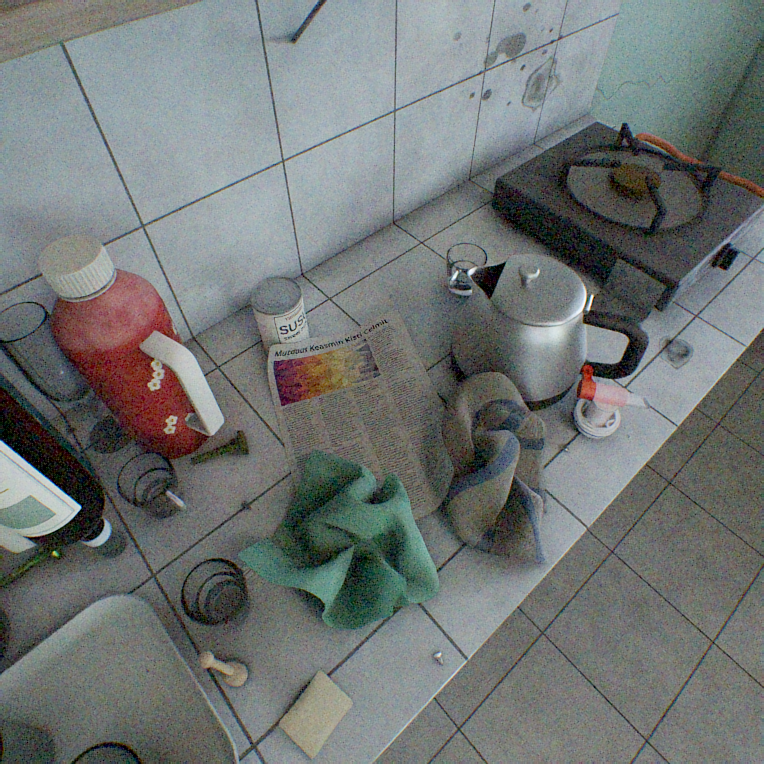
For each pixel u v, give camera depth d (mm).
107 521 535
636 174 811
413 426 651
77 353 459
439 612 524
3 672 473
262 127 615
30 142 461
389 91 713
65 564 556
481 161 969
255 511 591
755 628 1240
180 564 555
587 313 583
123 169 534
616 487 602
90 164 509
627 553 1358
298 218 746
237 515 588
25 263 524
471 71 799
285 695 481
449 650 502
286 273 800
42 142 468
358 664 496
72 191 513
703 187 812
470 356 642
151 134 531
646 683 1177
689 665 1197
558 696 1165
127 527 580
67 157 490
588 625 1254
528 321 571
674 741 1107
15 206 485
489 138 941
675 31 1194
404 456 630
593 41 973
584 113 1122
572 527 574
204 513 590
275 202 699
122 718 467
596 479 609
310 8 562
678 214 782
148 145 536
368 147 752
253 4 519
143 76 492
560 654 1217
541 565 550
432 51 720
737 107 1797
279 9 540
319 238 802
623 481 607
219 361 722
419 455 629
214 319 756
